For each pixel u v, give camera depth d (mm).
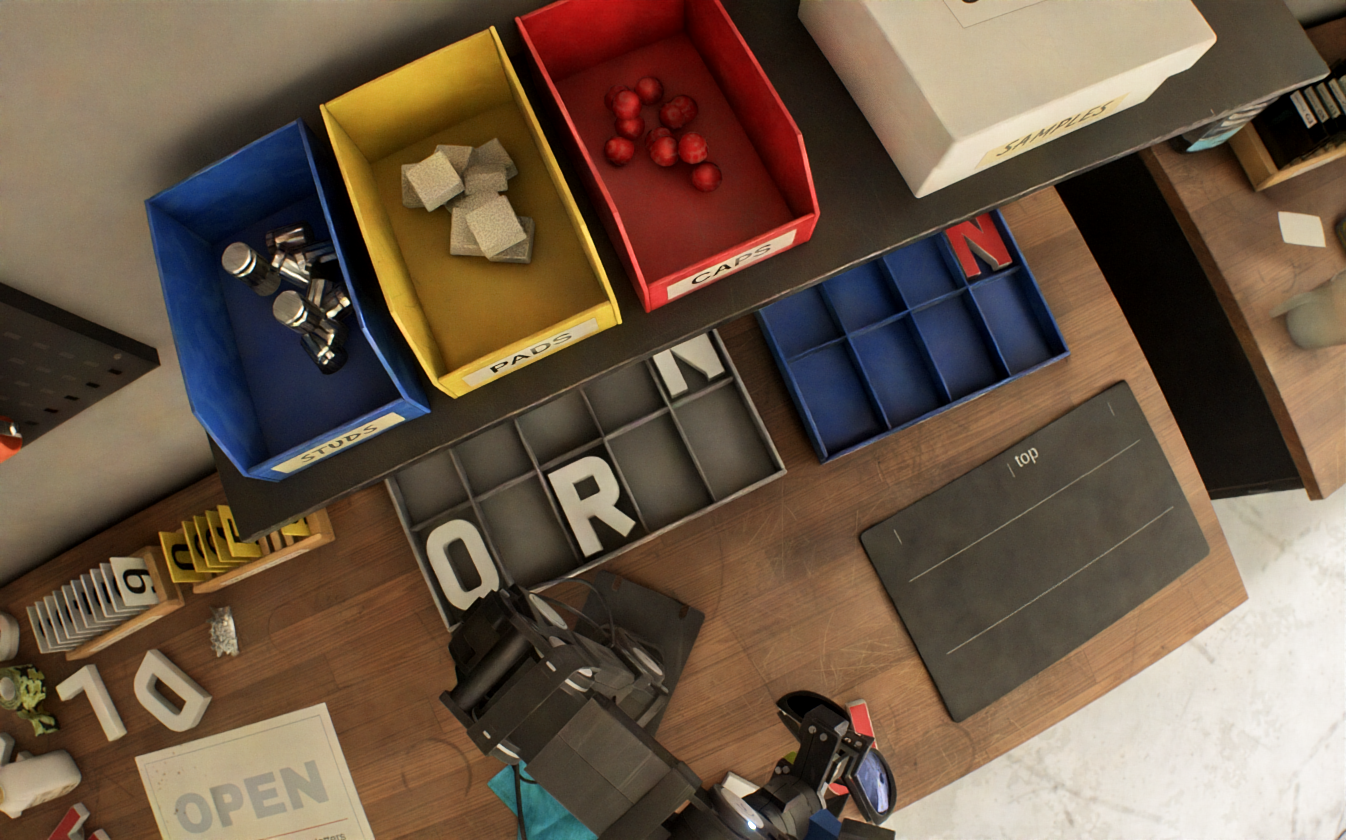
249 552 823
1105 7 392
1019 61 385
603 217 432
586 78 469
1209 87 477
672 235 453
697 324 449
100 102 336
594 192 416
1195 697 1717
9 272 406
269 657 865
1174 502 887
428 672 865
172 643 866
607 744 478
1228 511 1785
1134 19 391
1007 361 914
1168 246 1044
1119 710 1715
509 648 489
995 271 931
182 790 838
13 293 419
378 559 883
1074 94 383
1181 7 394
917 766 849
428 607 876
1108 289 932
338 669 864
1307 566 1762
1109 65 386
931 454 901
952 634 866
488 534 863
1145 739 1704
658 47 472
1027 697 859
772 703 861
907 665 866
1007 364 913
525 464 896
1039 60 385
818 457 898
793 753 628
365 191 415
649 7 436
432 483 892
